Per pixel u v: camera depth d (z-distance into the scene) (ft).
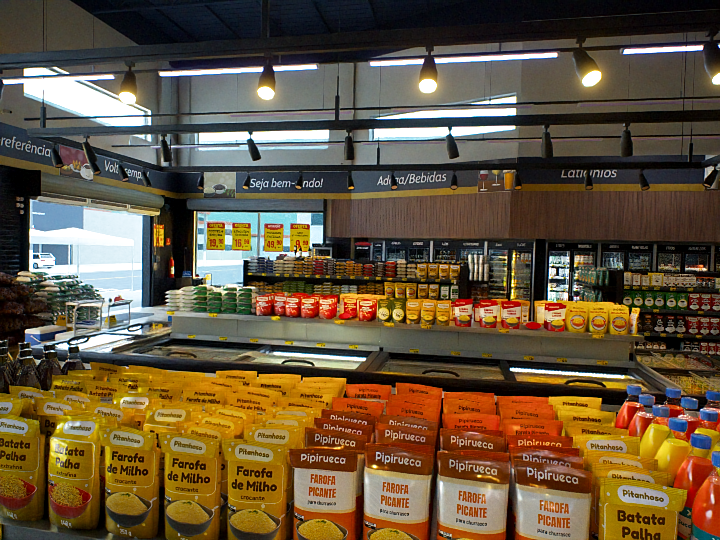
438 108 28.189
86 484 3.708
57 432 3.845
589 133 38.040
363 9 43.301
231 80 50.419
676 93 36.798
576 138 34.817
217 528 3.558
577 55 7.040
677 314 23.391
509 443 3.736
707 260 37.042
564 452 3.460
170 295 16.705
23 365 5.372
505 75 39.610
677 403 11.553
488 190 40.309
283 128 13.160
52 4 35.703
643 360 17.138
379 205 46.288
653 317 22.740
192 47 8.196
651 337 23.637
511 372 13.399
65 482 3.720
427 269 25.617
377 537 3.277
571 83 38.194
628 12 37.282
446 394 4.740
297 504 3.387
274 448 3.413
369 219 46.944
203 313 16.093
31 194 33.680
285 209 48.865
